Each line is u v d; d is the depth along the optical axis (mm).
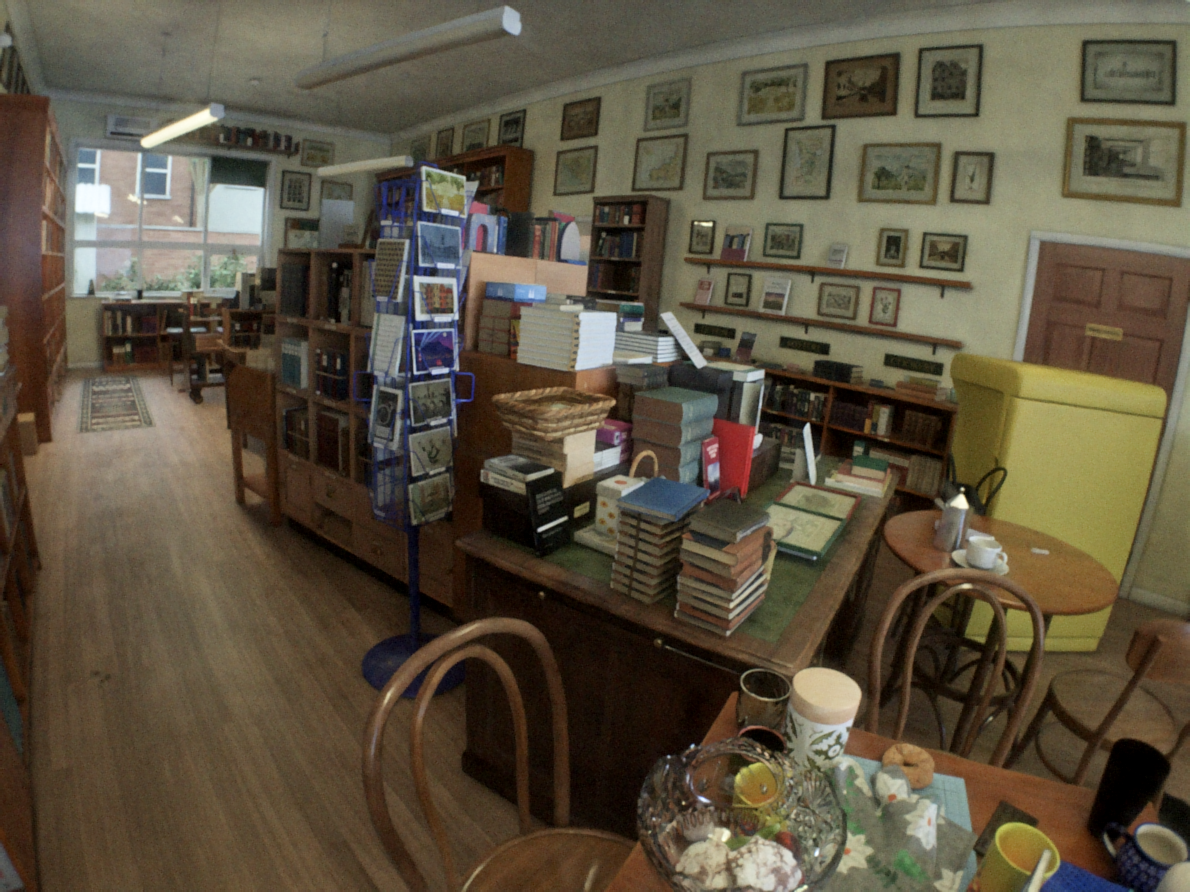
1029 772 1689
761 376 2554
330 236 2675
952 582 1482
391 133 8638
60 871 950
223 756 1476
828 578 1439
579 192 5973
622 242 5327
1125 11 2630
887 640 2555
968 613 1945
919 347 3852
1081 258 3081
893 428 4000
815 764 797
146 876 1032
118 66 4958
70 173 5778
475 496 2140
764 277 4640
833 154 4128
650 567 1243
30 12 3363
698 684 1177
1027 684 1156
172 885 1035
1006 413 2330
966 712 1592
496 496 1495
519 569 1366
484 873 870
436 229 1740
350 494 2641
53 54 4328
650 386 1976
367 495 2569
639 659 1245
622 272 5668
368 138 8607
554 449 1524
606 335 1997
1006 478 2318
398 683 750
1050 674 2268
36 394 3577
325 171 6677
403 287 1878
